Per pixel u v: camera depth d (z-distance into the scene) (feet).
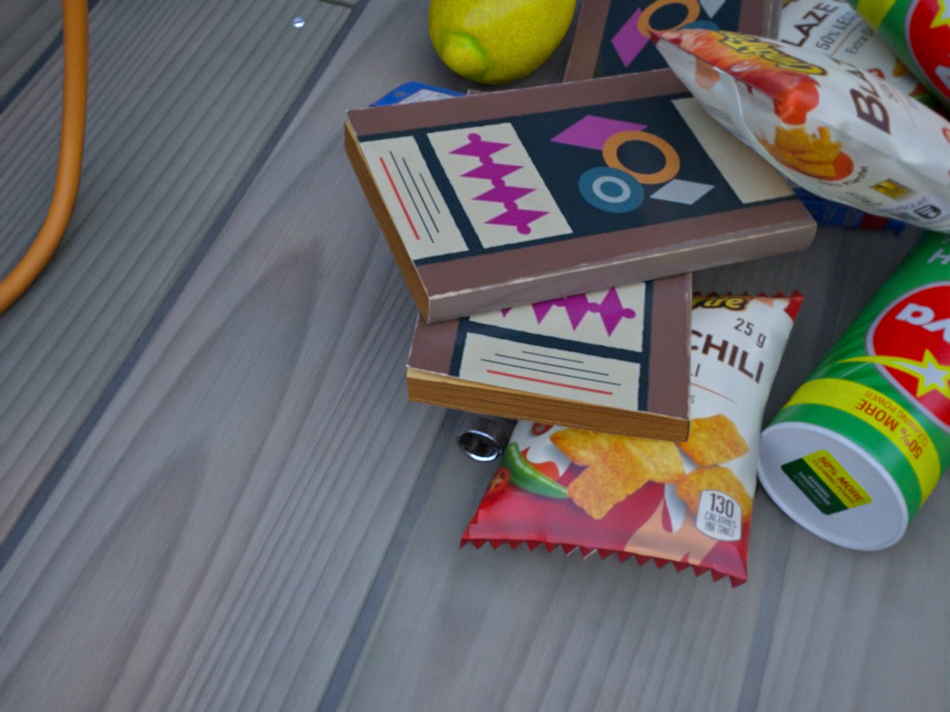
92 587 1.589
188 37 2.279
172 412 1.759
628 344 1.542
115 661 1.528
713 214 1.649
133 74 2.213
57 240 1.909
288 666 1.526
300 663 1.529
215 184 2.045
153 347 1.830
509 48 2.048
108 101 2.168
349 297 1.895
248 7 2.336
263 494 1.677
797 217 1.670
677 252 1.596
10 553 1.630
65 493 1.675
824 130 1.462
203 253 1.962
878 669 1.535
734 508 1.477
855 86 1.527
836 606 1.587
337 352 1.829
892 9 1.852
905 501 1.493
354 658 1.546
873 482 1.506
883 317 1.632
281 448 1.724
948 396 1.552
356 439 1.734
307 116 2.147
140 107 2.159
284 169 2.065
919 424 1.518
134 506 1.663
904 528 1.513
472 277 1.512
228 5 2.339
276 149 2.095
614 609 1.581
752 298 1.710
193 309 1.876
